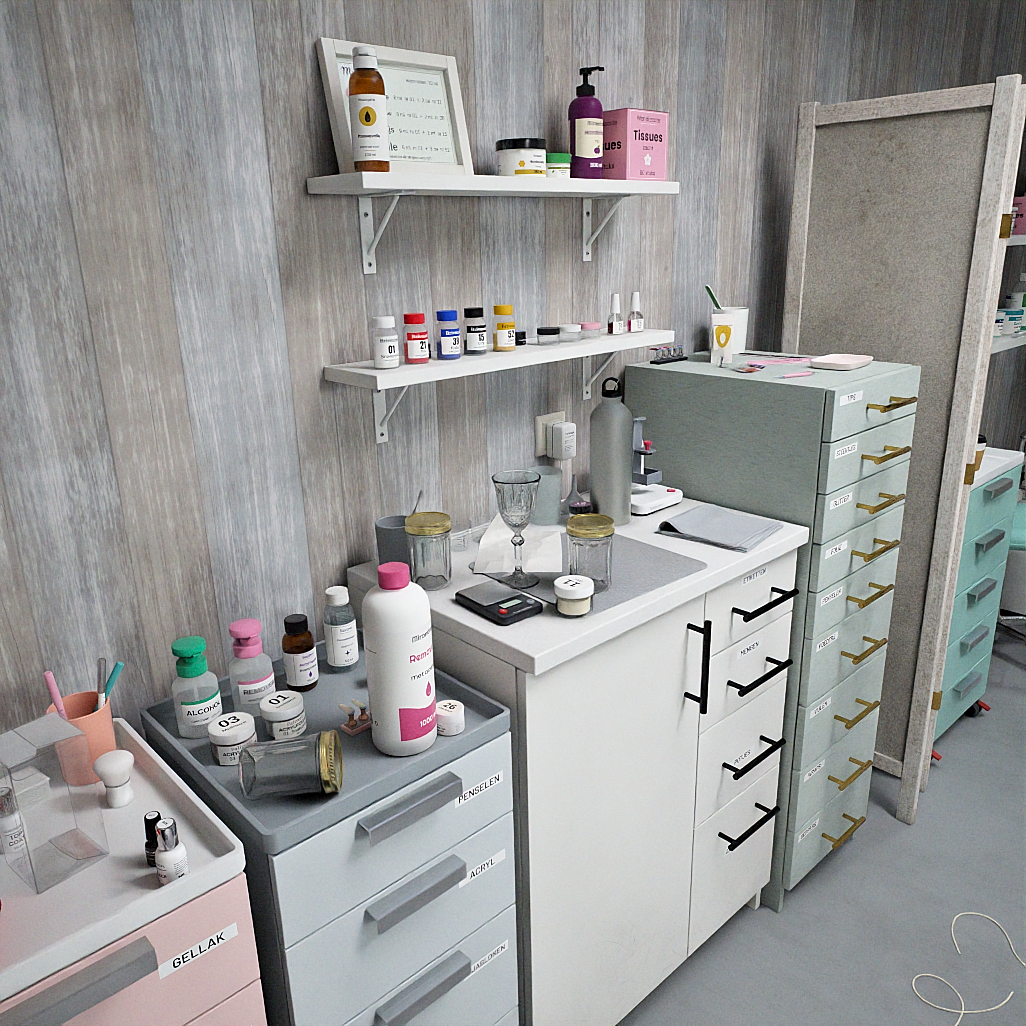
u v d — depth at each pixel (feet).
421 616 3.489
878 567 5.931
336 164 4.292
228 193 3.956
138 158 3.664
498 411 5.395
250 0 3.842
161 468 4.013
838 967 5.715
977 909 6.166
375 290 4.600
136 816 3.304
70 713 3.591
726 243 6.661
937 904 6.221
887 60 7.738
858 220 6.265
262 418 4.309
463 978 3.844
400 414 4.884
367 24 4.248
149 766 3.592
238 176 3.971
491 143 4.919
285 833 3.094
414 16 4.415
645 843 4.831
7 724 3.785
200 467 4.141
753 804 5.673
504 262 5.172
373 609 3.449
